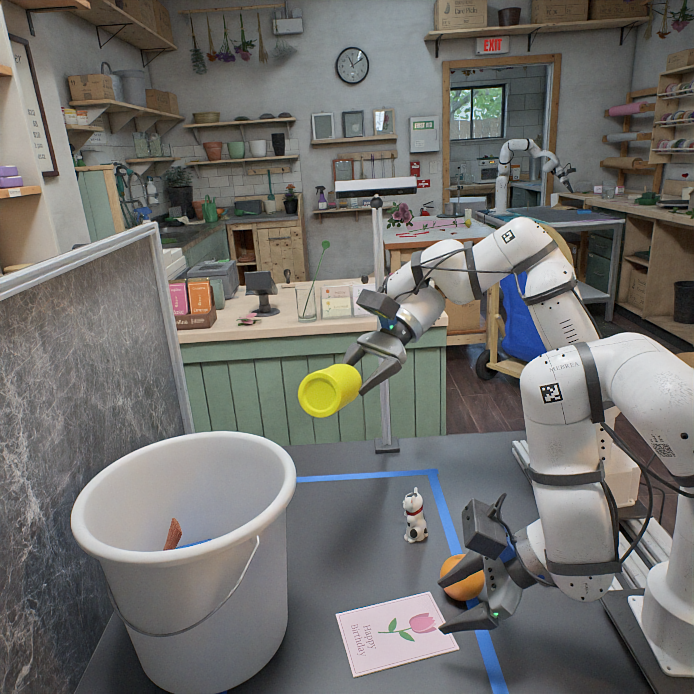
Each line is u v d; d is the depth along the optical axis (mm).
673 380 511
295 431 1815
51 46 3289
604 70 5107
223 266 2060
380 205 1133
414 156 5336
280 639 801
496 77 7190
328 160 5334
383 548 1002
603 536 607
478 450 1301
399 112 5197
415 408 1798
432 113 5206
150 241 1180
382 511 1105
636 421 534
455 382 3430
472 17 4687
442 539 1015
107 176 2556
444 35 4812
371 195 1134
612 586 850
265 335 1681
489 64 5058
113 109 3859
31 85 1830
